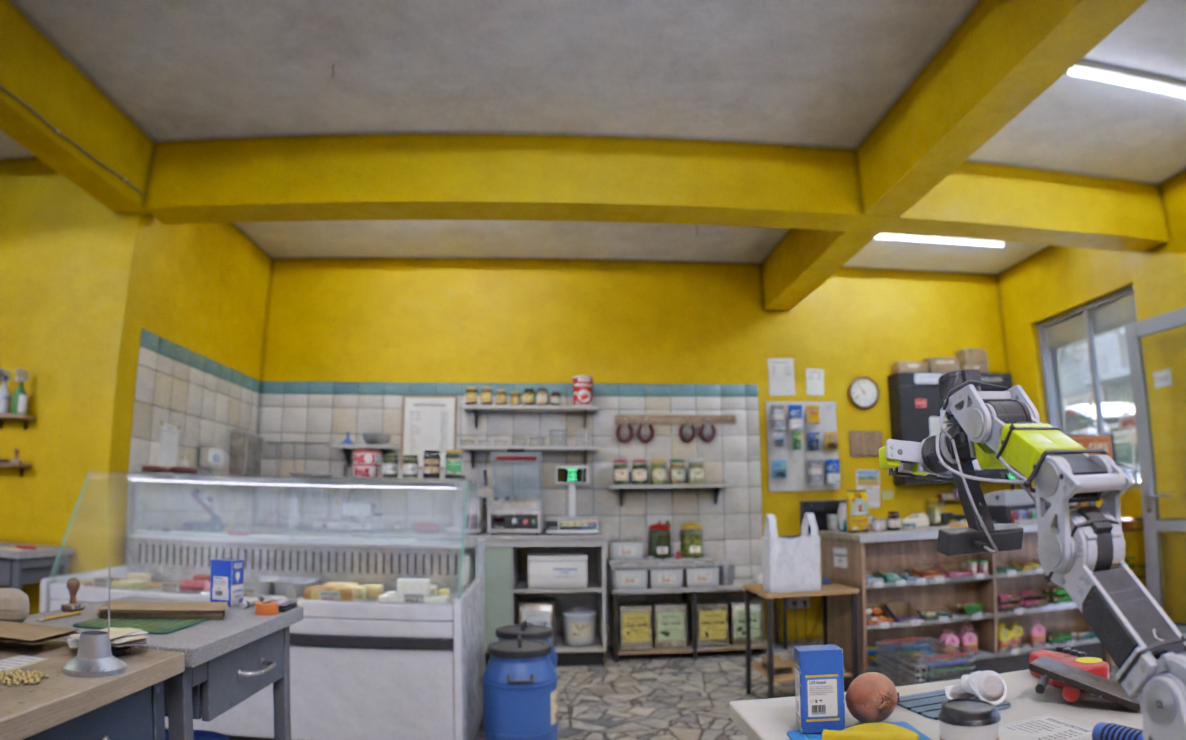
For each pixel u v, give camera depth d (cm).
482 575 358.7
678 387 557.0
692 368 561.0
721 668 448.4
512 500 475.3
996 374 563.9
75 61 271.7
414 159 361.7
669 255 562.7
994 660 357.4
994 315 594.7
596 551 527.6
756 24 279.6
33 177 347.6
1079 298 491.9
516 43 291.7
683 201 370.6
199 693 123.1
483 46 292.8
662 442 548.2
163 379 381.9
